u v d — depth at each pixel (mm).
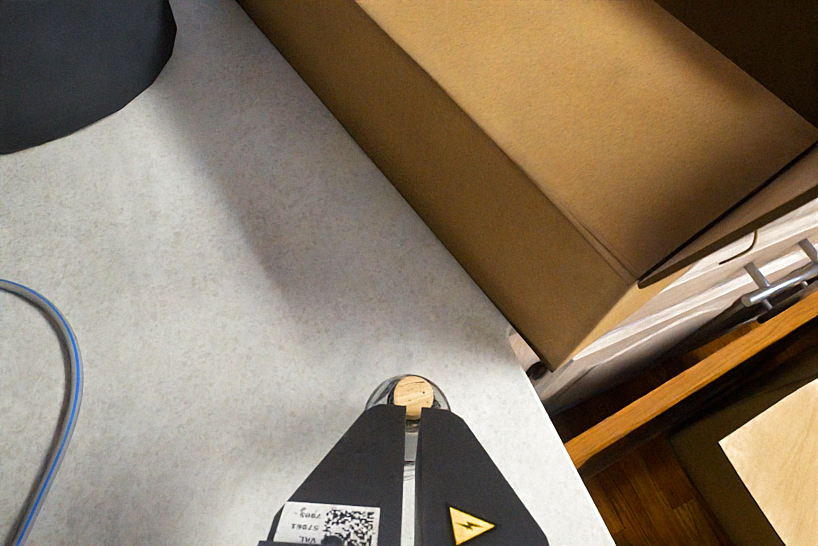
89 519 265
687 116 248
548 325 295
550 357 313
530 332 317
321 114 399
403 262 347
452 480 161
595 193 233
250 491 277
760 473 666
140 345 308
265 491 278
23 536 255
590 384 887
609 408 1247
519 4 279
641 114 249
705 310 726
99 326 312
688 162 238
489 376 316
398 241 354
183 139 379
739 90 254
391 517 144
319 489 152
